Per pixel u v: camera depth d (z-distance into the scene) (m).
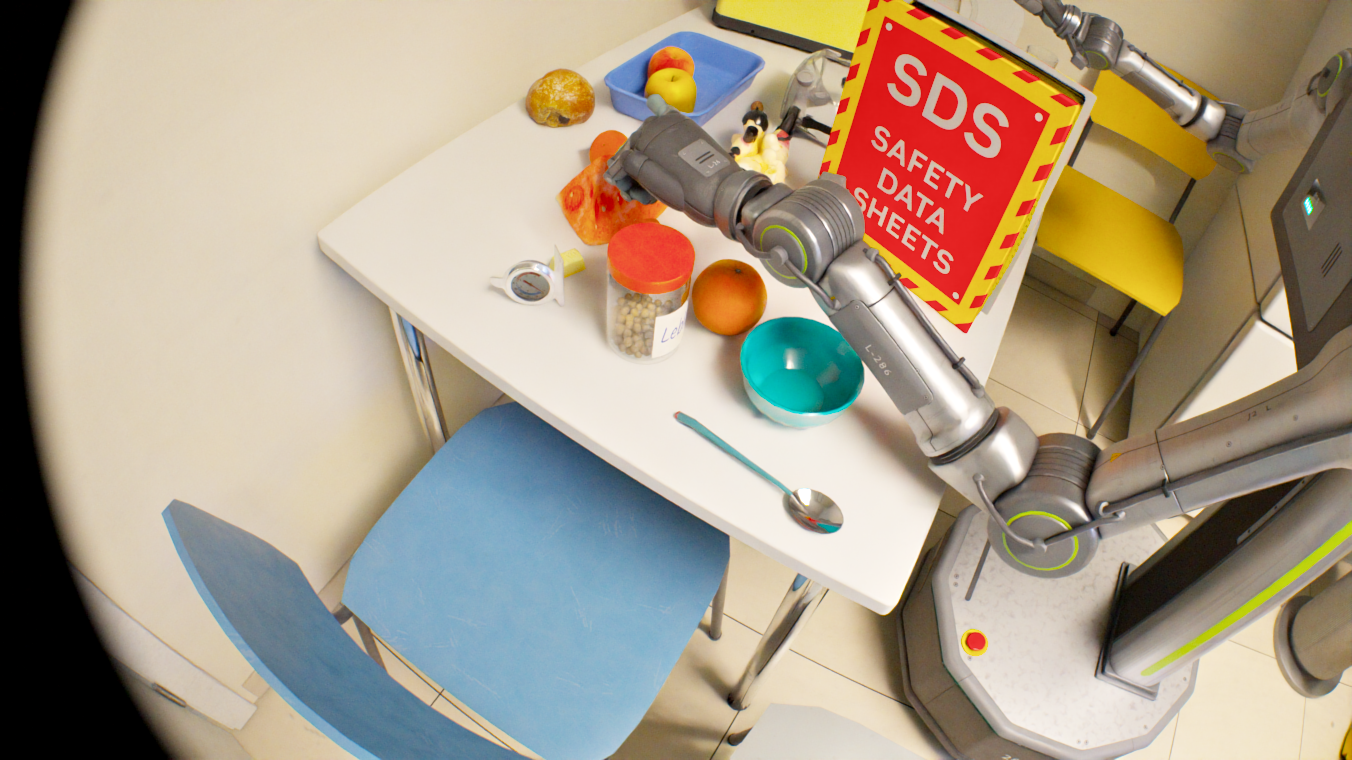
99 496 0.449
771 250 0.584
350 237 0.702
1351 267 0.513
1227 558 0.828
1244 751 1.134
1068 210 1.665
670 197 0.639
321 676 0.379
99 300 0.420
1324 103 0.732
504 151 0.875
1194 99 1.121
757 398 0.643
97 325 0.423
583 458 0.913
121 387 0.472
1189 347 1.572
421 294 0.676
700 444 0.639
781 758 0.680
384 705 0.421
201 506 0.634
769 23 1.247
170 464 0.568
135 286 0.467
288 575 0.509
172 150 0.467
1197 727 1.181
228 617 0.328
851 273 0.584
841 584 0.574
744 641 1.199
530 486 0.857
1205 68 1.604
